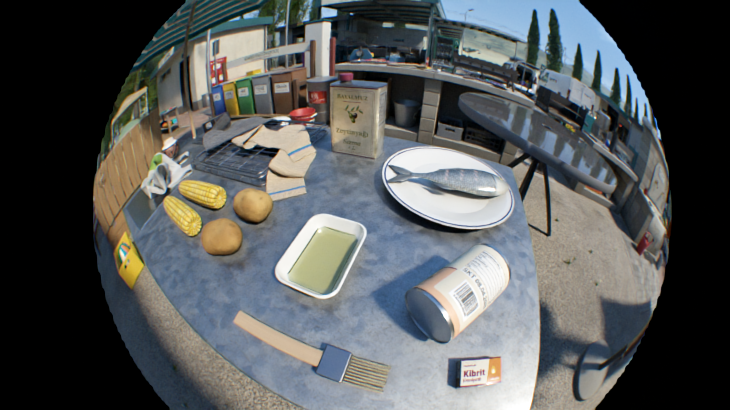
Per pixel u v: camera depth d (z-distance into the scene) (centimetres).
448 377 19.4
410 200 38.9
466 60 173.2
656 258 97.6
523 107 139.9
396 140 61.0
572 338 76.4
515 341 21.9
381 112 45.8
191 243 29.8
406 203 37.8
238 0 99.5
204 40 308.5
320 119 253.1
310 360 19.5
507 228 37.7
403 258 32.1
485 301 21.0
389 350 22.1
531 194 179.5
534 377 17.2
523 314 24.9
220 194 35.7
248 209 31.9
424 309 21.8
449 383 18.8
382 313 25.7
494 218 36.4
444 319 19.2
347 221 33.2
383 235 35.2
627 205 159.3
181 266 25.9
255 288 26.2
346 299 26.8
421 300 21.7
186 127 322.1
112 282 50.5
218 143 52.9
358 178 46.1
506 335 22.8
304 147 51.1
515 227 38.0
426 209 37.5
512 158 207.0
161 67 303.6
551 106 179.8
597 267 113.6
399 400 17.4
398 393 18.1
